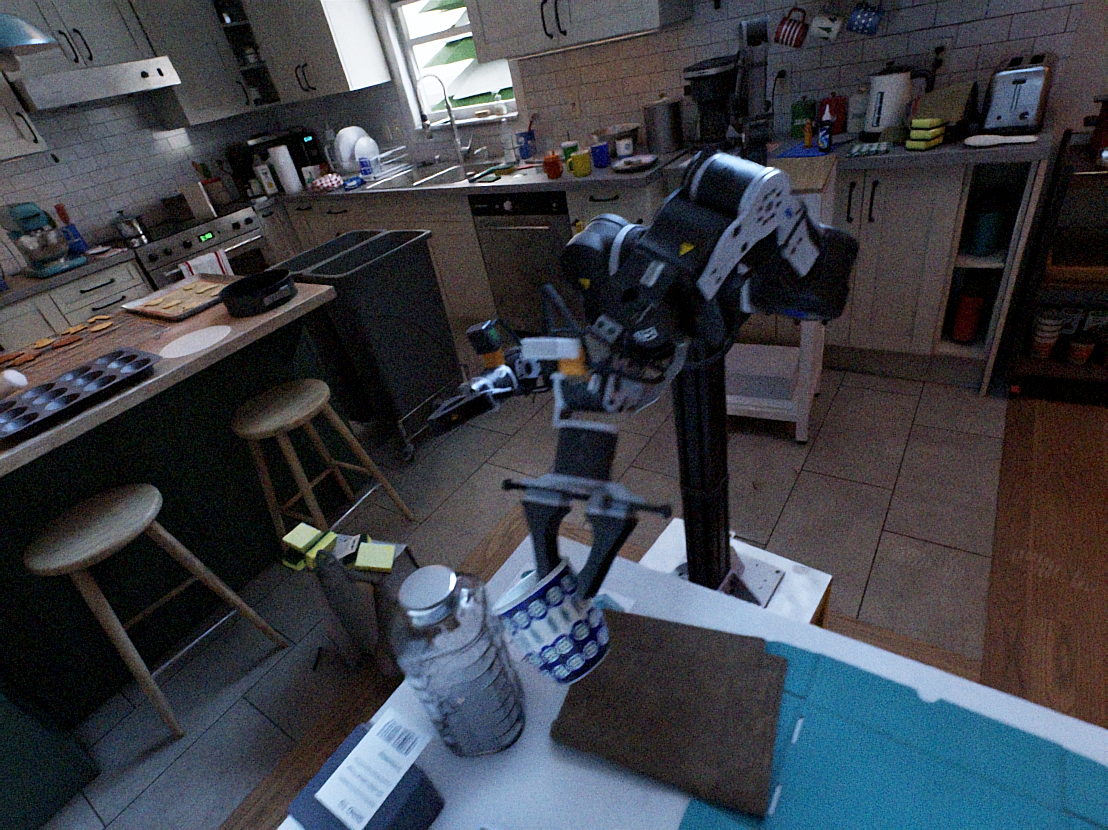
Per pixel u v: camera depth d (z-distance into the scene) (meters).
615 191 2.516
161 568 1.926
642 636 0.809
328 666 1.810
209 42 3.660
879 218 2.128
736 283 0.546
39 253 3.008
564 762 0.697
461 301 3.481
